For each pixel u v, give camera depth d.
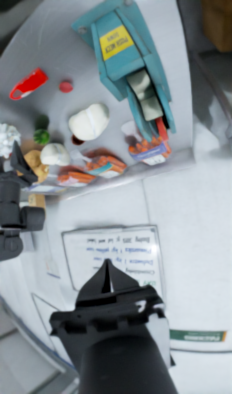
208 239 0.622
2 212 0.242
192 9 0.260
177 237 0.705
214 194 0.612
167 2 0.070
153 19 0.098
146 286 0.086
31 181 0.335
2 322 3.220
